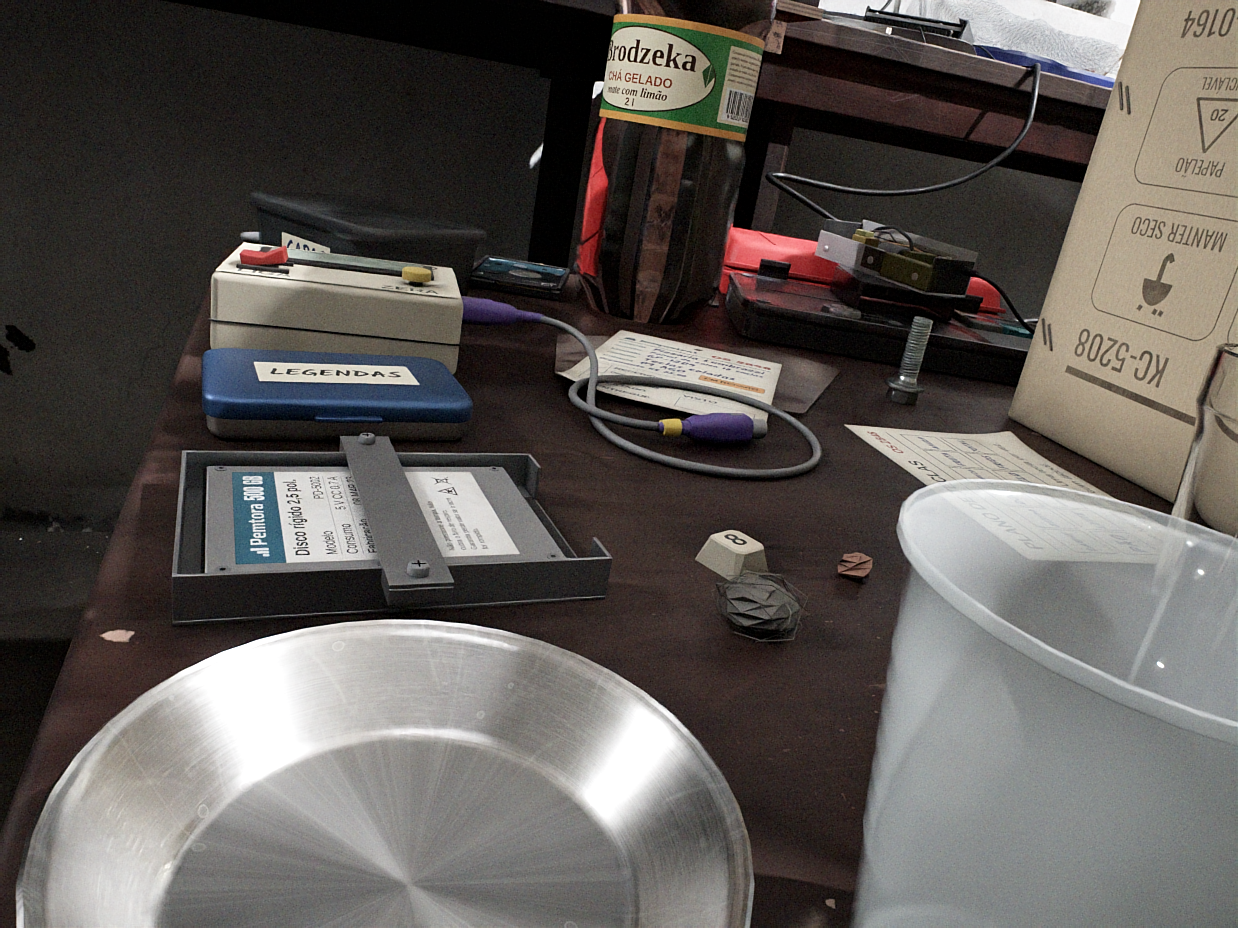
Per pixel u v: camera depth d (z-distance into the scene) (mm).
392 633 172
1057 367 506
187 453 271
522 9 1161
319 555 232
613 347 531
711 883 130
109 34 1083
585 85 1136
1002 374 634
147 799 133
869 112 994
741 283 701
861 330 627
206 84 1136
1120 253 468
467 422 377
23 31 1054
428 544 239
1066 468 463
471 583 237
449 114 1243
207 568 217
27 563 1196
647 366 502
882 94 990
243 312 393
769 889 165
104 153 1129
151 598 219
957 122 1026
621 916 137
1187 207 431
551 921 134
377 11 1109
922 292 658
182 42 1110
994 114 1034
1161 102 448
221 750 148
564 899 138
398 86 1209
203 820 140
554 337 545
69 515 1283
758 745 205
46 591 1144
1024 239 1706
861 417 489
